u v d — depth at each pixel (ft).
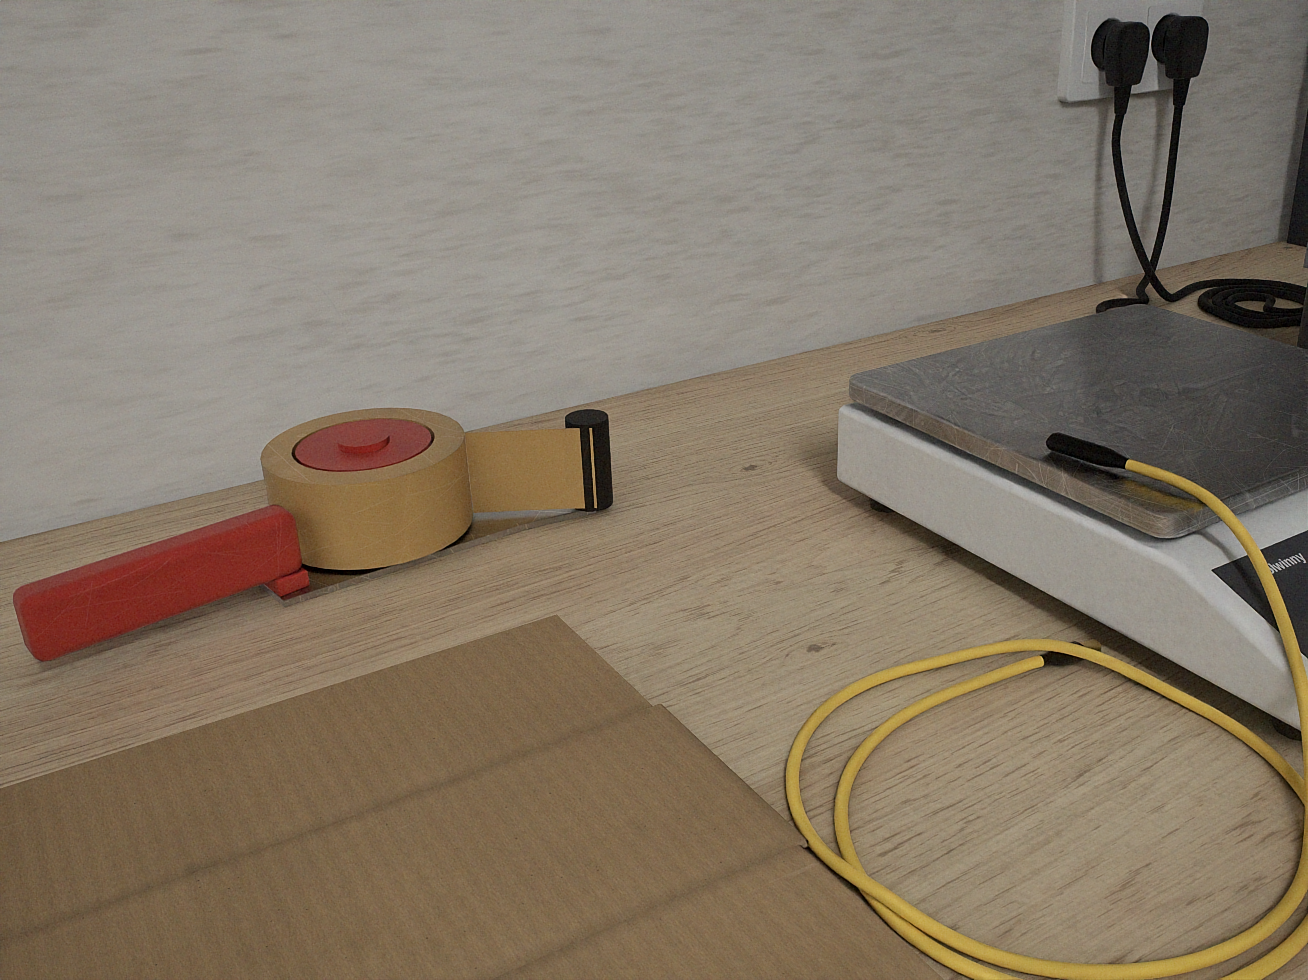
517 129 2.604
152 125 2.251
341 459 2.164
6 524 2.356
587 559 2.175
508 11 2.509
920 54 3.058
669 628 1.954
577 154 2.691
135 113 2.230
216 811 1.548
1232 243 3.912
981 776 1.592
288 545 2.047
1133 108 3.490
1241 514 1.809
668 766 1.597
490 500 2.308
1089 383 2.163
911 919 1.339
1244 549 1.666
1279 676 1.581
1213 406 2.044
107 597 1.873
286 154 2.387
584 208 2.743
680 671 1.842
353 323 2.568
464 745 1.655
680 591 2.059
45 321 2.272
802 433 2.657
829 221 3.090
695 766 1.595
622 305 2.874
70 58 2.149
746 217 2.963
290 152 2.390
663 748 1.633
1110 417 2.018
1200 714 1.685
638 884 1.404
